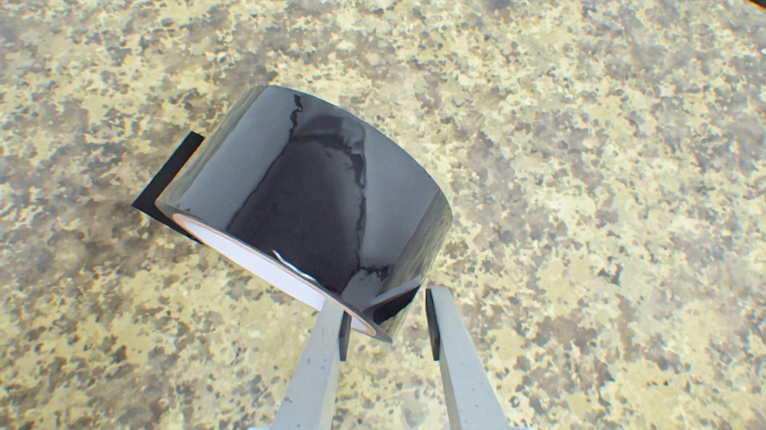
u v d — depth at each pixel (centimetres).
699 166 25.4
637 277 22.8
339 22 26.3
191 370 19.3
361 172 12.7
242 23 25.5
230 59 24.7
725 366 21.7
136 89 23.5
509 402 20.1
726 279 23.2
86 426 18.2
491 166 24.1
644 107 26.4
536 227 23.1
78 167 21.8
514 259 22.4
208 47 24.8
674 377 21.3
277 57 25.0
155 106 23.3
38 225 20.7
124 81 23.6
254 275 20.9
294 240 11.7
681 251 23.5
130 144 22.4
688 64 27.8
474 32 27.0
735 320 22.5
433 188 14.2
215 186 12.4
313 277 11.7
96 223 21.0
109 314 19.7
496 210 23.2
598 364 21.1
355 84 24.9
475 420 9.5
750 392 21.4
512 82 26.1
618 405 20.6
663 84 27.1
